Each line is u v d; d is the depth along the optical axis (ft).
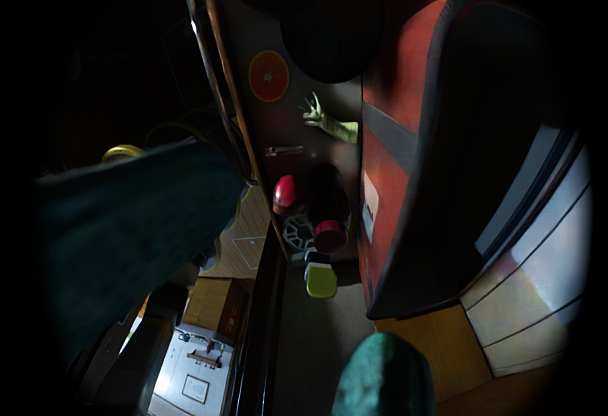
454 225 0.983
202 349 7.028
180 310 1.211
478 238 0.757
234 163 2.649
